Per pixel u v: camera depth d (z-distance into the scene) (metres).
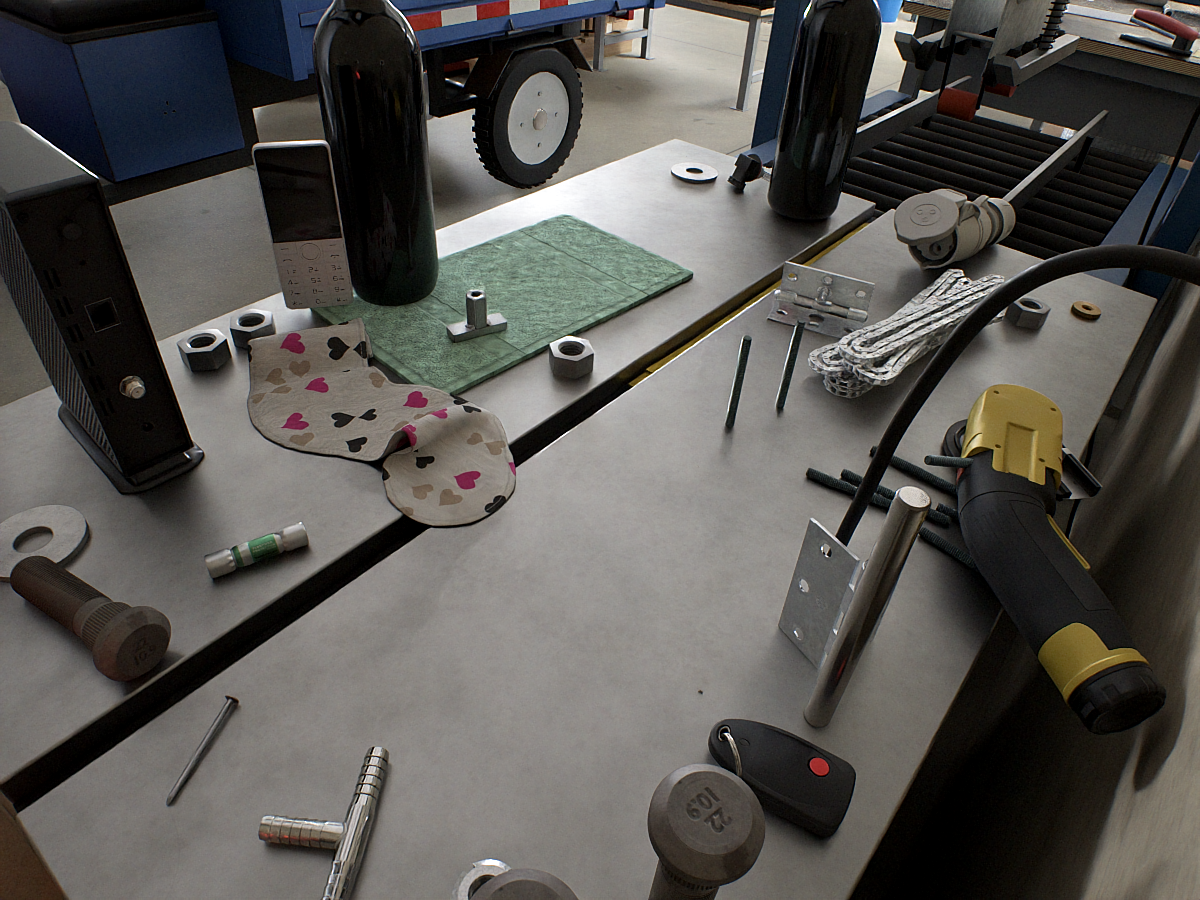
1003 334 0.657
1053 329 0.669
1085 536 1.145
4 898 0.525
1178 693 0.346
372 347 0.579
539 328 0.612
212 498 0.455
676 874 0.224
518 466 0.493
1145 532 0.663
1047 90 1.691
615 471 0.494
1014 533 0.403
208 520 0.441
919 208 0.692
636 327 0.629
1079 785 0.422
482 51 2.389
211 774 0.328
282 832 0.302
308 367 0.547
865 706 0.372
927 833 0.983
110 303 0.397
